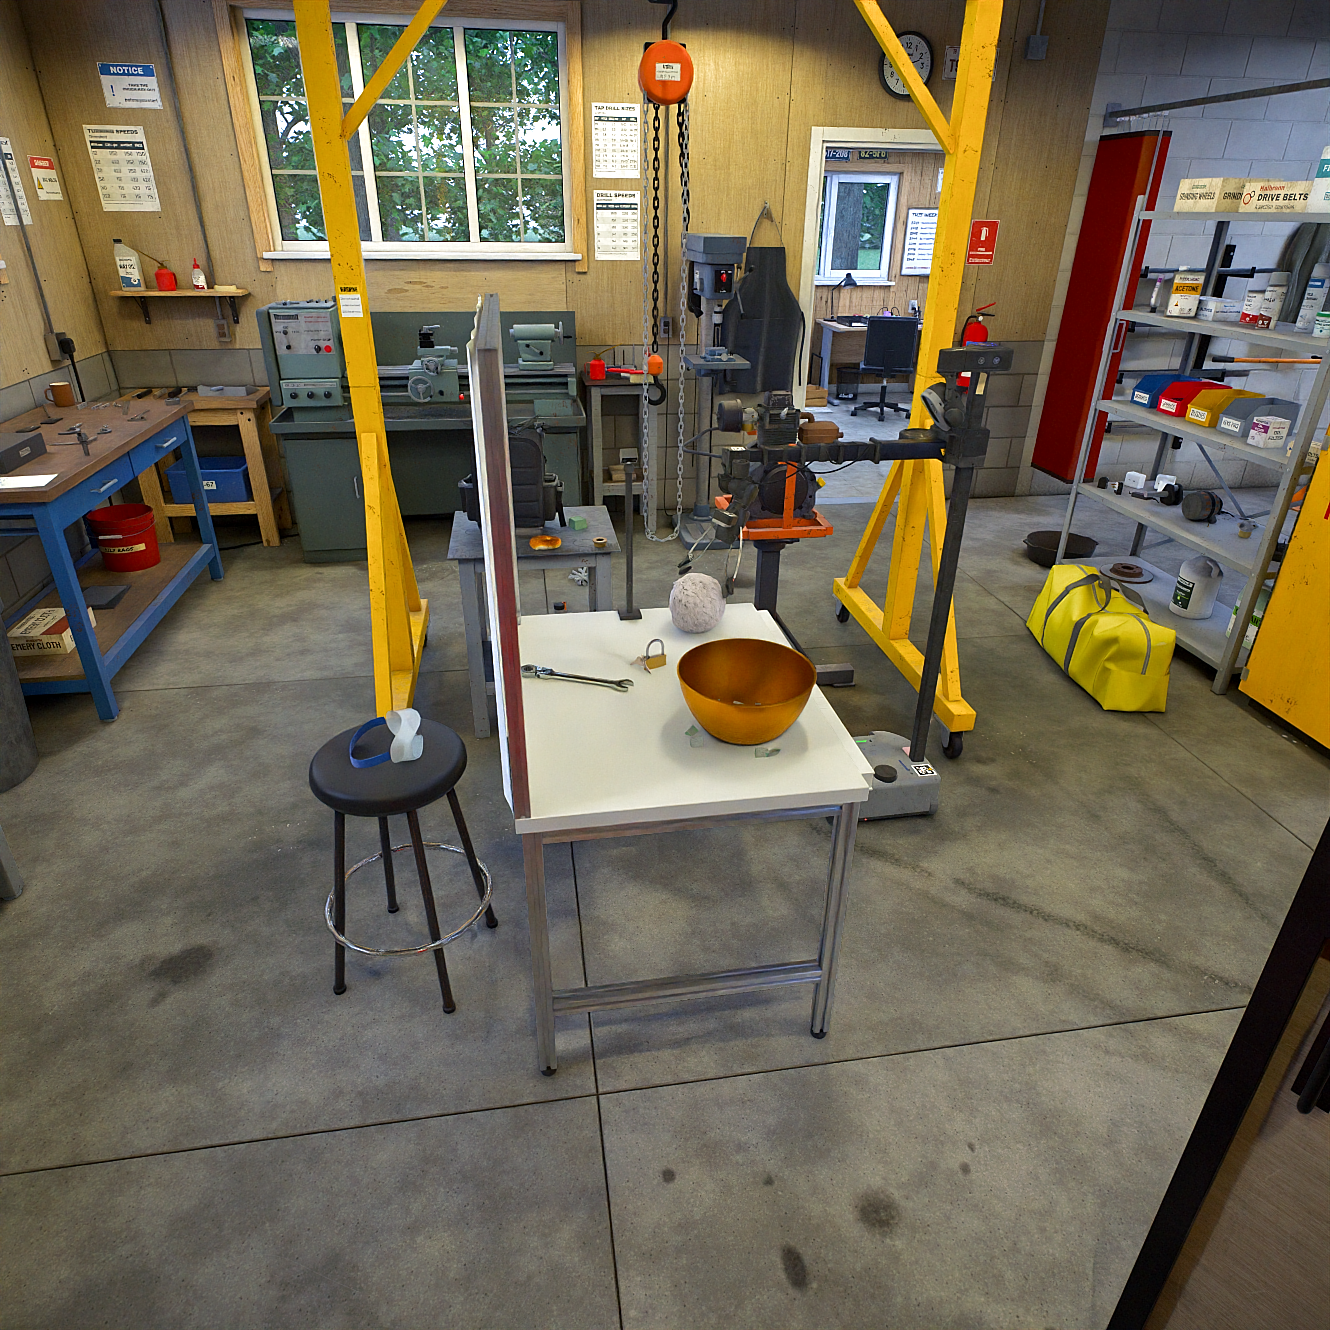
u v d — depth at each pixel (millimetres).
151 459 3716
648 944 2291
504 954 2255
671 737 1862
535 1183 1727
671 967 2223
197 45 4182
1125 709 3366
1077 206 5160
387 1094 1896
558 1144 1800
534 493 2957
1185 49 4878
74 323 4346
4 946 2260
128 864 2545
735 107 4654
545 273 4866
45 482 2897
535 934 1750
